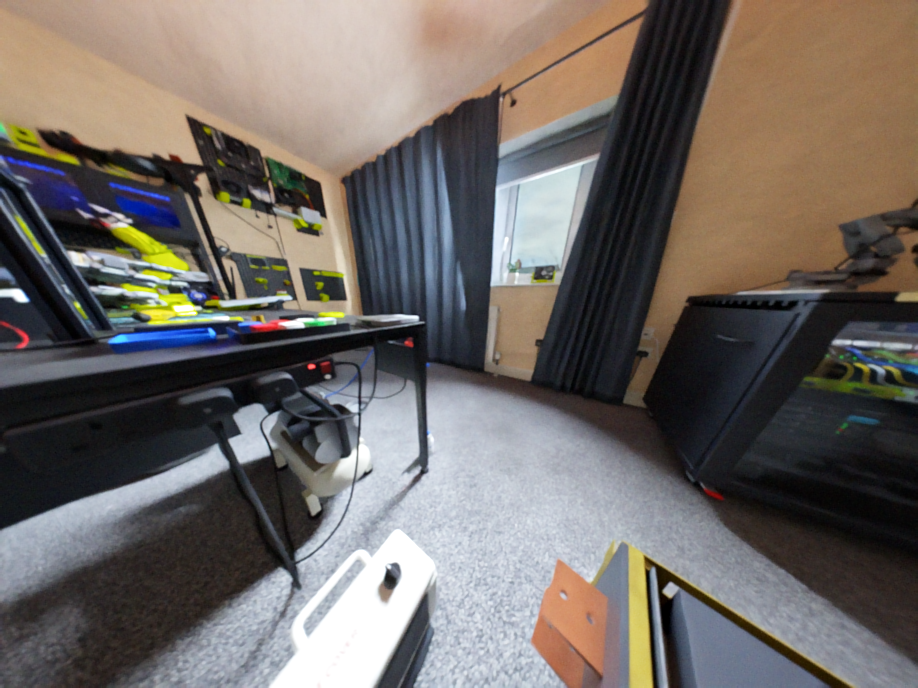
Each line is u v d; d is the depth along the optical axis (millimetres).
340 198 2069
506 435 885
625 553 287
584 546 490
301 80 1109
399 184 1476
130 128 1110
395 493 618
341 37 924
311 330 313
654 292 976
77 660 331
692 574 442
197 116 1276
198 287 1322
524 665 330
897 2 546
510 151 1205
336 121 1366
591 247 993
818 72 627
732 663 199
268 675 319
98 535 503
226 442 227
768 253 770
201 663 329
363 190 1700
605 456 772
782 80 661
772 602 402
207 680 315
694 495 621
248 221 1559
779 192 721
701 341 710
